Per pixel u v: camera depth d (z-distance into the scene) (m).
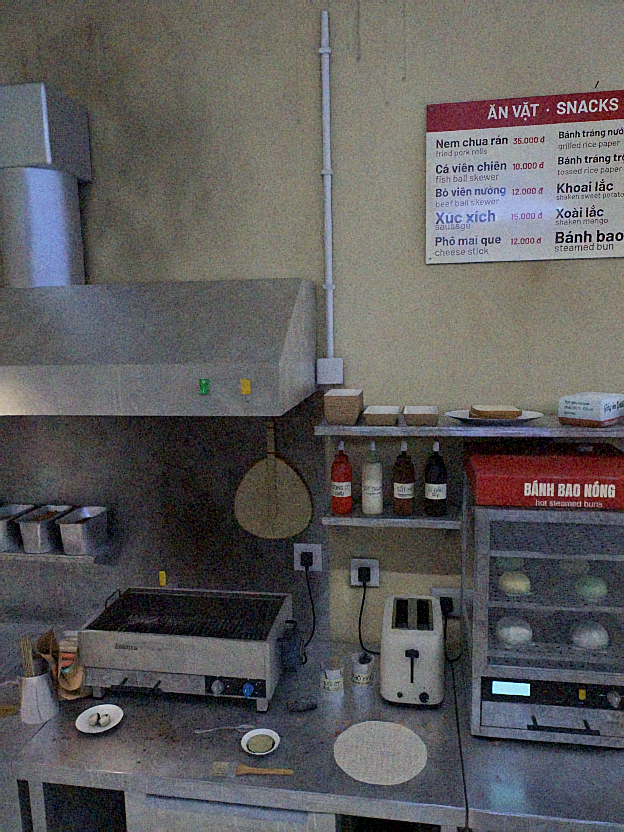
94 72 1.733
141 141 1.741
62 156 1.622
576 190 1.576
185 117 1.712
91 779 1.364
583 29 1.525
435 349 1.703
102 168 1.771
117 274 1.814
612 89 1.535
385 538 1.811
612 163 1.553
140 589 1.824
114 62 1.719
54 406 1.359
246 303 1.459
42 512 1.925
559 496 1.307
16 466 1.963
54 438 1.926
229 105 1.688
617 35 1.515
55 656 1.625
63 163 1.627
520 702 1.395
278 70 1.654
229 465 1.846
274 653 1.550
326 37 1.601
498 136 1.586
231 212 1.733
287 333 1.346
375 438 1.769
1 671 1.712
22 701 1.517
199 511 1.885
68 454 1.927
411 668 1.530
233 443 1.833
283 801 1.295
